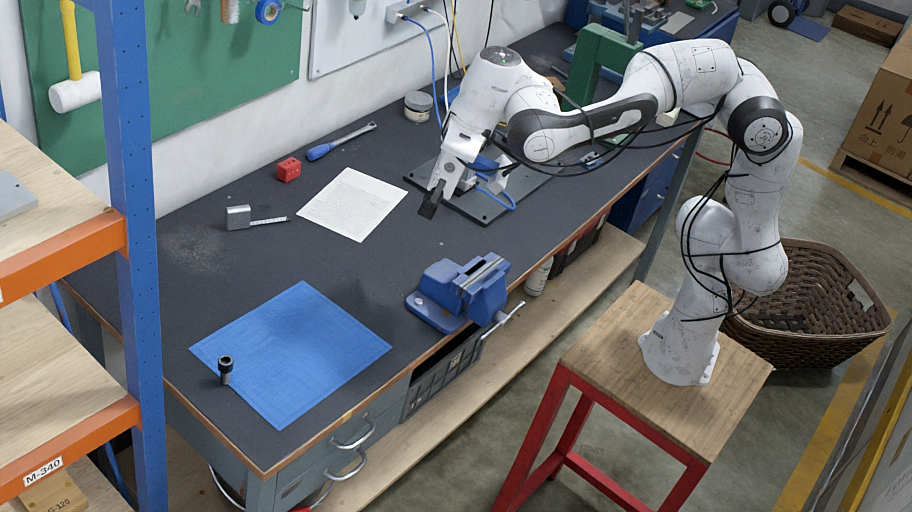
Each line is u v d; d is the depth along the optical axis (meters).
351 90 2.187
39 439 1.336
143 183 1.114
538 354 2.644
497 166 1.404
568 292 2.615
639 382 1.547
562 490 2.218
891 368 2.177
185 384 1.544
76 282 1.787
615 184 1.969
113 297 1.743
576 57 2.094
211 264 1.810
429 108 2.217
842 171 3.362
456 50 2.430
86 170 1.721
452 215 1.901
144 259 1.196
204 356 1.594
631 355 1.606
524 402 2.490
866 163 3.240
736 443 2.261
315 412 1.473
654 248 2.723
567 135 1.217
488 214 1.875
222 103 1.874
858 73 4.219
